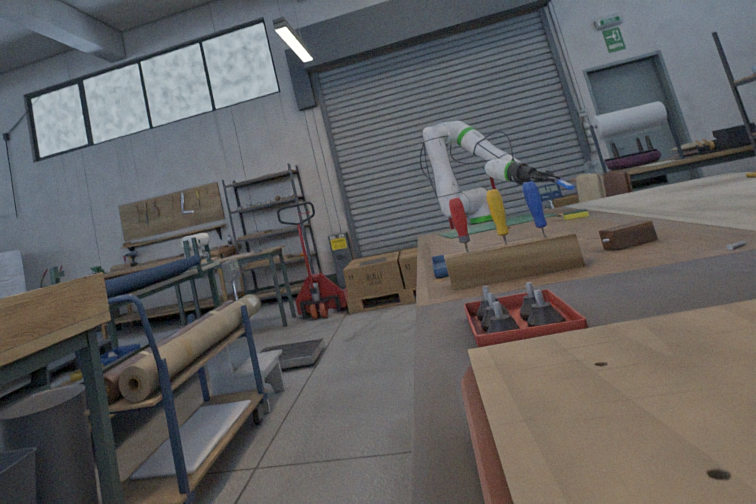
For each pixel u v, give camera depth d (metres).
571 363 0.385
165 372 1.953
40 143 8.435
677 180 6.128
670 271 0.867
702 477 0.227
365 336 4.103
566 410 0.315
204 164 7.548
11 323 1.394
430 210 6.622
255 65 7.587
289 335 4.733
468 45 6.670
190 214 7.520
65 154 8.182
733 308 0.415
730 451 0.239
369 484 1.951
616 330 0.430
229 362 3.000
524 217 2.265
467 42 6.685
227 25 7.639
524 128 6.412
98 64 8.163
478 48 6.634
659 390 0.312
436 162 2.759
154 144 7.787
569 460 0.263
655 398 0.304
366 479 1.991
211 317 2.677
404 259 4.994
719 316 0.406
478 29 6.654
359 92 6.992
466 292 1.055
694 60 6.048
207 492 2.166
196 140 7.613
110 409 1.922
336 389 3.050
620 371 0.351
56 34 6.690
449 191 2.710
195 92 7.801
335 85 7.090
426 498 0.387
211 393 3.509
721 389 0.296
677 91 6.066
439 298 1.056
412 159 6.737
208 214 7.447
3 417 2.049
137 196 7.788
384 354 3.521
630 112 4.189
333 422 2.589
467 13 6.356
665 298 0.731
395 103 6.850
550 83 6.377
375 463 2.096
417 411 0.542
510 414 0.328
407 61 6.856
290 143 7.238
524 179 2.337
